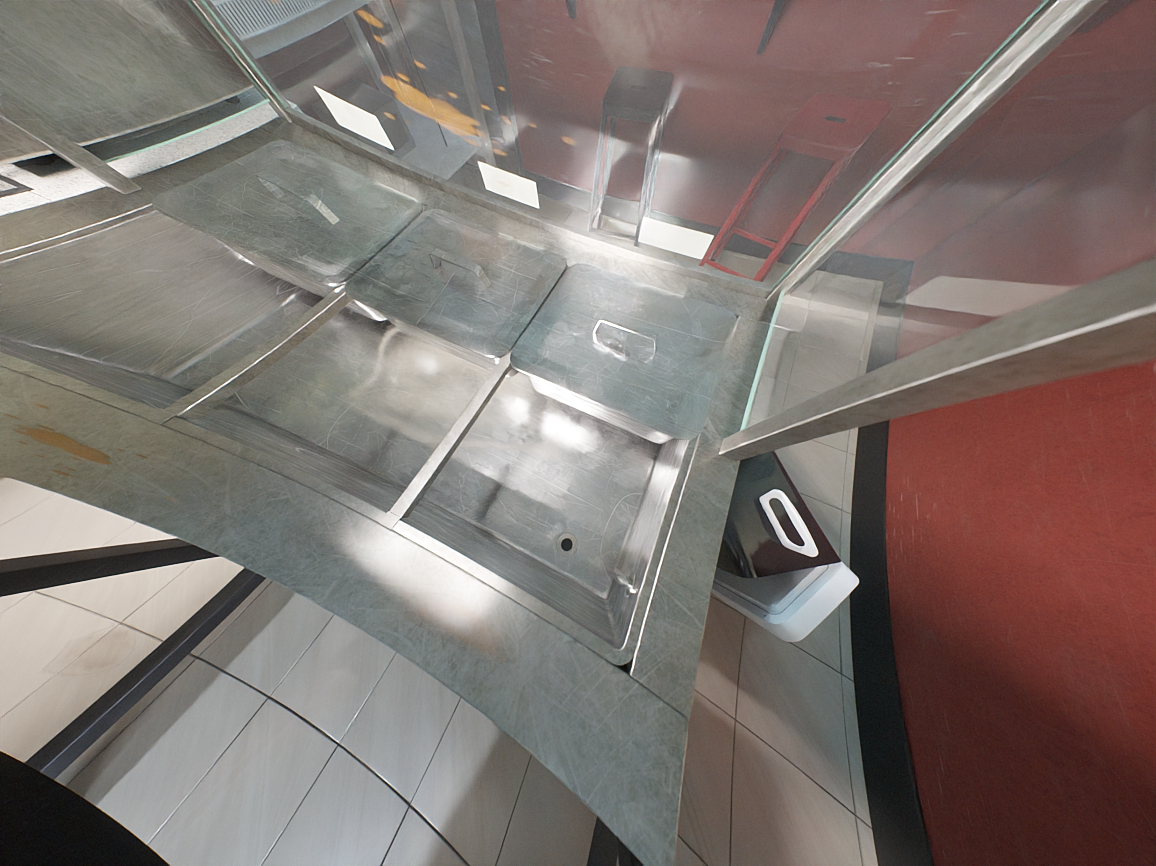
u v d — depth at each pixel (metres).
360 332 0.595
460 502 0.456
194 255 0.521
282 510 0.314
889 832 0.843
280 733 0.936
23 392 0.368
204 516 0.314
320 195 0.516
